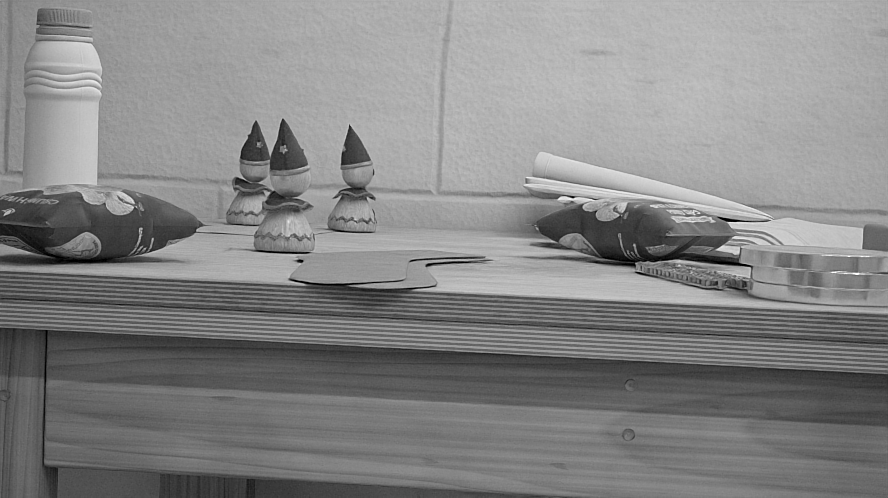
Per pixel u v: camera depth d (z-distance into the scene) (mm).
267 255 1325
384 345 1088
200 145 1873
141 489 1899
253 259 1277
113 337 1134
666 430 1103
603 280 1215
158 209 1200
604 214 1379
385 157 1855
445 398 1115
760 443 1098
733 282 1192
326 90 1857
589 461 1109
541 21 1832
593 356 1076
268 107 1864
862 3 1800
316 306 1089
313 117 1860
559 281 1190
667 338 1071
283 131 1356
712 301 1081
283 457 1127
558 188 1699
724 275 1207
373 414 1120
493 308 1078
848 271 1085
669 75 1823
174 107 1874
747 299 1107
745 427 1098
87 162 1331
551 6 1830
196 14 1866
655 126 1827
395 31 1847
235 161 1871
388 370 1118
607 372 1105
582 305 1073
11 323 1110
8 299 1109
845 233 1462
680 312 1068
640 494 1107
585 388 1107
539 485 1113
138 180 1882
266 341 1096
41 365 1139
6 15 1886
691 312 1067
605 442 1107
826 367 1063
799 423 1095
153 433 1135
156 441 1135
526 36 1834
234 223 1724
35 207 1151
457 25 1841
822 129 1811
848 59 1804
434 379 1116
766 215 1674
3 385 1142
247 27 1862
